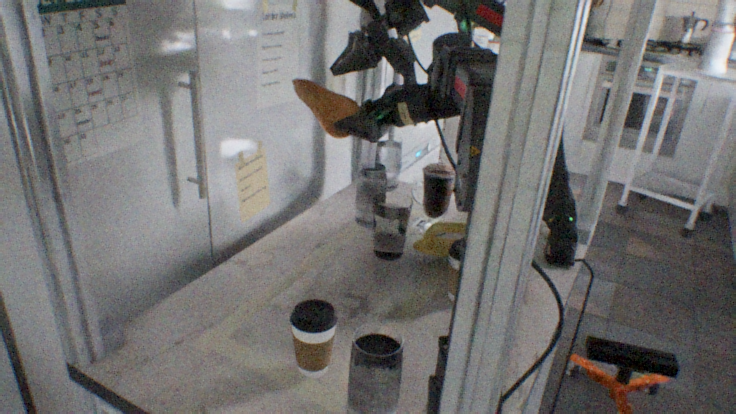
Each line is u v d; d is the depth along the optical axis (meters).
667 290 2.639
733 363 2.171
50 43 0.724
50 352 0.855
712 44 2.898
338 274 1.037
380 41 0.984
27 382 0.833
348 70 0.999
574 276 1.077
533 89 0.324
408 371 0.810
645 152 3.698
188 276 1.102
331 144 1.475
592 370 1.954
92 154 0.828
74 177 0.812
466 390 0.436
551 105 0.313
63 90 0.759
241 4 1.028
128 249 0.943
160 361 0.799
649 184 3.795
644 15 1.014
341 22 1.356
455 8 0.949
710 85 3.324
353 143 1.591
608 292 2.596
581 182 3.856
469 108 0.494
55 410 0.892
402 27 0.985
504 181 0.355
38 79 0.604
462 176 0.500
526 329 0.916
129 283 0.966
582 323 2.364
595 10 4.043
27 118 0.604
